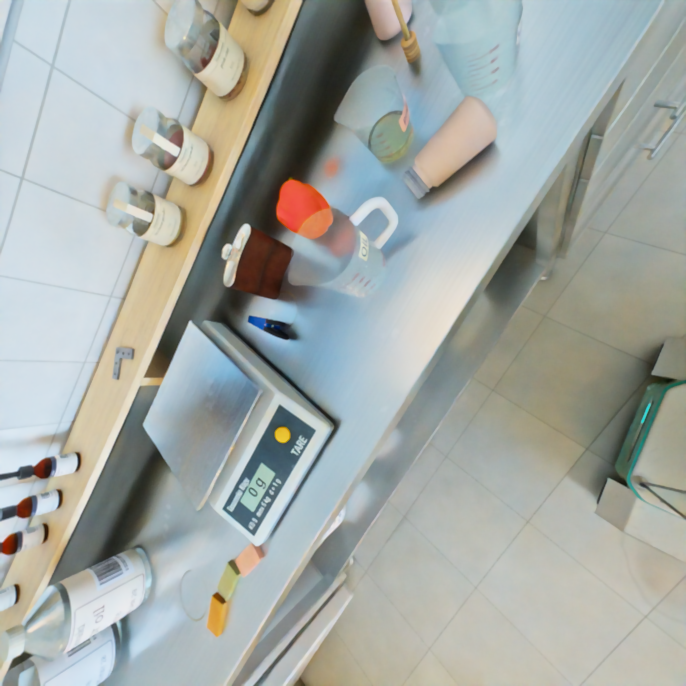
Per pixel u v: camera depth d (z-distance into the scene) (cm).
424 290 41.3
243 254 46.1
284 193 45.8
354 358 45.7
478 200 38.8
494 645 106.1
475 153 37.5
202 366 51.1
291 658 97.3
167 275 54.8
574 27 35.6
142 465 70.7
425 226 42.0
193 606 57.9
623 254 98.0
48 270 52.9
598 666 93.3
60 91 44.3
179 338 68.1
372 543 130.4
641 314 94.7
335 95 52.1
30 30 40.3
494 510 109.1
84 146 48.4
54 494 65.7
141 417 72.8
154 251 57.8
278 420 46.0
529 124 36.8
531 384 106.8
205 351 51.0
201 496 48.3
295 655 98.5
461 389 103.2
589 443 97.8
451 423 118.8
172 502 64.1
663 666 86.9
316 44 55.2
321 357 48.7
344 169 49.7
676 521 76.8
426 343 40.5
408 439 110.7
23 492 70.2
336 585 125.6
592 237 102.2
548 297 106.7
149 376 60.4
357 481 46.1
